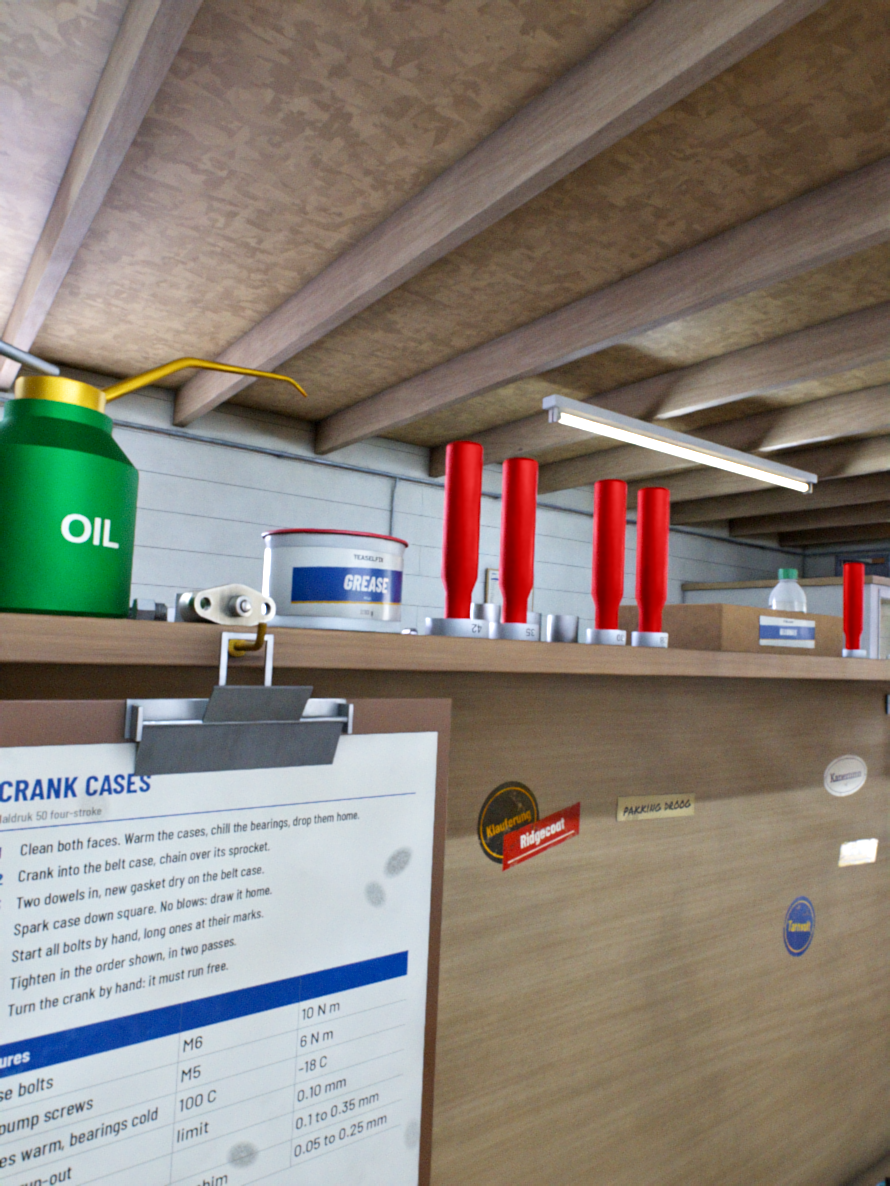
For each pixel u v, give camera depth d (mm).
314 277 2014
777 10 954
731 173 1502
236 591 397
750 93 1287
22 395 360
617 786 807
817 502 4019
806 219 1552
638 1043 815
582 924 771
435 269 1942
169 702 319
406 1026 383
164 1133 314
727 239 1702
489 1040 699
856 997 1081
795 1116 984
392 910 380
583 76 1223
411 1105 383
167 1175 314
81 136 1437
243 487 3171
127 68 1124
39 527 338
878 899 1126
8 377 2507
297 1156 347
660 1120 832
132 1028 308
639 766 828
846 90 1271
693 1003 870
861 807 1104
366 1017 370
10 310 2314
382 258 1719
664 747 853
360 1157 366
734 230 1689
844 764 1078
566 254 1839
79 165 1430
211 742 324
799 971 999
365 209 1685
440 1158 664
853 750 1095
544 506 4159
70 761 298
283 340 2151
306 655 375
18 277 2092
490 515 3936
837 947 1055
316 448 3344
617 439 3421
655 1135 827
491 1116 698
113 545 361
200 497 3065
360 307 1859
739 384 2351
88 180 1383
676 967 855
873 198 1445
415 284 2028
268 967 342
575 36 1184
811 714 1032
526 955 727
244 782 338
